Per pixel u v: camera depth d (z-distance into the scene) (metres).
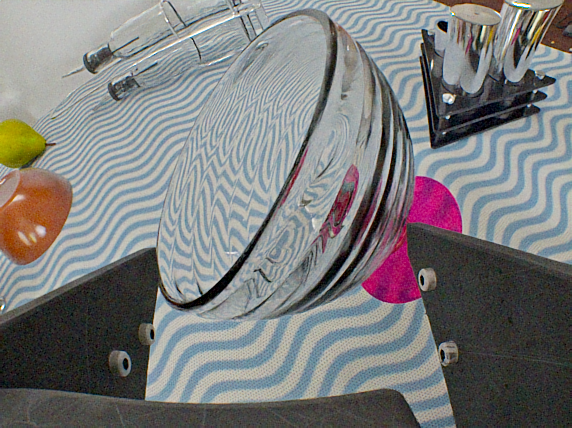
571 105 0.262
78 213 0.303
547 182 0.225
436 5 0.404
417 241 0.092
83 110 0.416
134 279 0.083
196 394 0.195
